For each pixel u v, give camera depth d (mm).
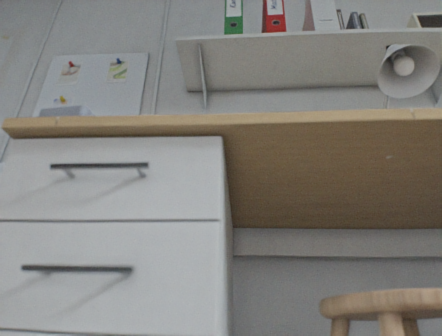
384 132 611
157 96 1561
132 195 576
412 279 1109
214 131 619
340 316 634
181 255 521
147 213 558
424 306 507
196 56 1367
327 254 1085
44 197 586
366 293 550
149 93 1572
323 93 1500
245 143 654
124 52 1711
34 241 549
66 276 519
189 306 486
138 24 1804
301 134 622
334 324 671
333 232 1117
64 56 1711
